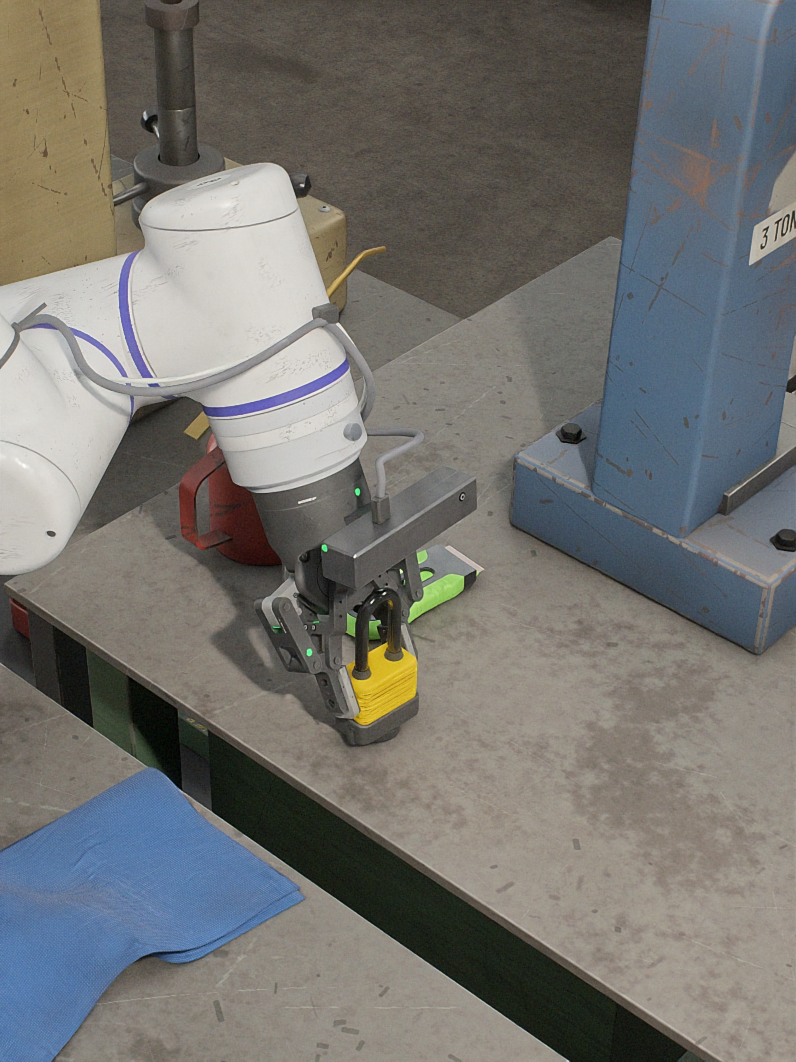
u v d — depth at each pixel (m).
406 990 1.223
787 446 1.539
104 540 1.578
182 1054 1.181
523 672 1.461
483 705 1.432
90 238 1.827
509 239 3.799
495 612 1.515
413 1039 1.193
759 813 1.350
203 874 1.291
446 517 1.314
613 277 1.922
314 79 4.358
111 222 1.839
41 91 1.708
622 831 1.334
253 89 4.312
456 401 1.745
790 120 1.325
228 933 1.255
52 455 1.183
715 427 1.433
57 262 1.808
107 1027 1.196
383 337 2.095
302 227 1.282
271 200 1.254
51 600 1.517
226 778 1.666
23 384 1.187
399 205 3.900
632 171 1.370
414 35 4.558
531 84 4.358
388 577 1.376
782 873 1.306
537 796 1.359
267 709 1.424
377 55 4.466
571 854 1.317
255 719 1.415
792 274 1.423
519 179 3.998
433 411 1.732
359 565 1.254
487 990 1.538
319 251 2.053
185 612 1.509
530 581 1.546
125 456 1.914
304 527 1.316
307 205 2.070
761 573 1.445
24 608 2.546
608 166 4.051
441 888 1.519
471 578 1.529
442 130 4.168
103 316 1.286
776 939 1.260
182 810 1.327
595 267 1.937
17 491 1.174
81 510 1.212
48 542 1.193
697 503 1.463
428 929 1.557
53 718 1.412
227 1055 1.181
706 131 1.314
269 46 4.495
